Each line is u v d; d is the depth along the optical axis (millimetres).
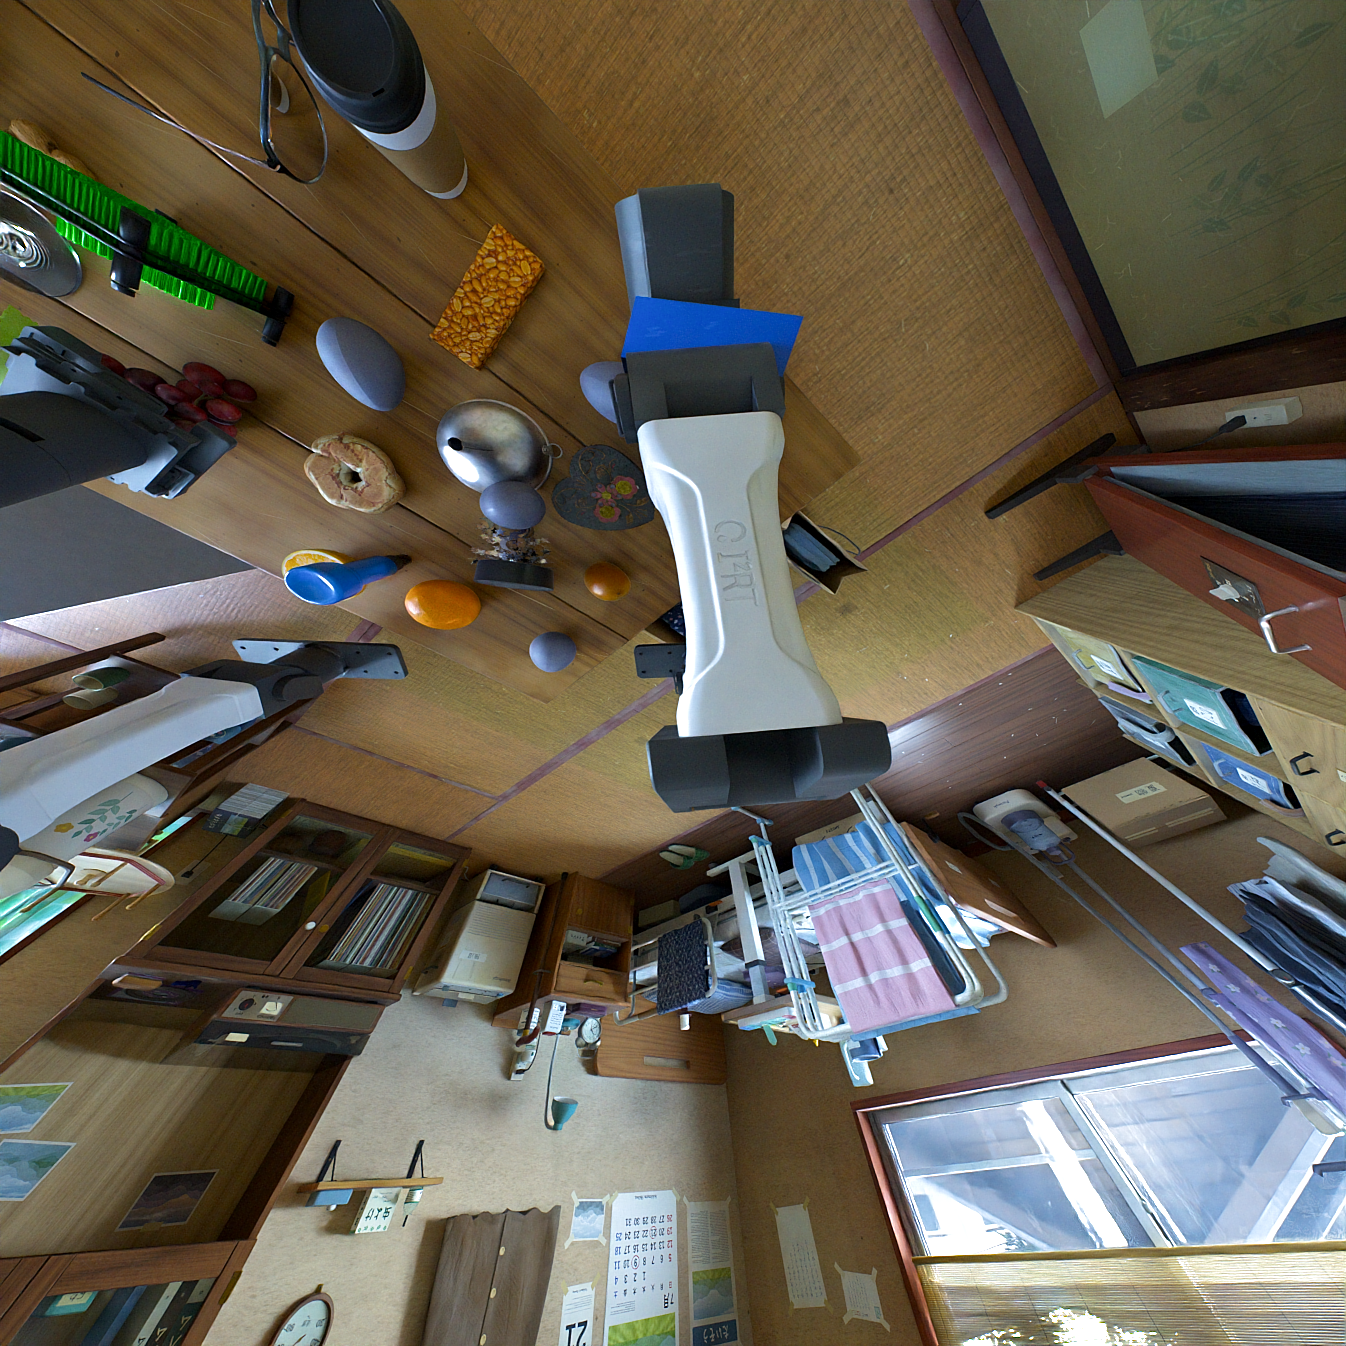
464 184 319
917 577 1278
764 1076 2163
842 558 1068
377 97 235
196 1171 1143
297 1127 1224
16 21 270
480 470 408
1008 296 885
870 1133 1790
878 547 1210
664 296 197
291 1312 1088
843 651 1435
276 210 325
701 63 684
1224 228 666
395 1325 1169
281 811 1782
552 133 310
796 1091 2032
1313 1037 1130
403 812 1834
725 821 2019
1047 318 912
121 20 271
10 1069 1093
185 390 369
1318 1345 1024
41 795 284
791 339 190
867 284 861
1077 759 1879
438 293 359
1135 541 1011
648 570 523
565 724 1568
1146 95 607
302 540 477
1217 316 767
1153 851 1814
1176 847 1777
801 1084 2039
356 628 1273
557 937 1918
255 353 376
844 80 703
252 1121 1256
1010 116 729
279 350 375
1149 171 670
